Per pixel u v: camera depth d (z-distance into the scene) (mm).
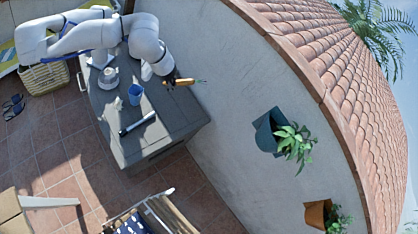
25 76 596
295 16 1644
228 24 556
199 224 1040
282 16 1504
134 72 775
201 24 654
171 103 790
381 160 1234
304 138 521
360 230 361
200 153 1166
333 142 429
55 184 694
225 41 608
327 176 482
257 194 863
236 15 511
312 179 543
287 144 420
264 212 879
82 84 1104
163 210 364
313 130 481
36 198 298
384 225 919
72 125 935
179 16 728
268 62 515
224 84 721
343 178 424
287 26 1438
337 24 2492
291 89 492
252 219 1021
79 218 685
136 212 525
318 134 469
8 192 156
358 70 1784
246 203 991
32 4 515
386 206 1013
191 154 1289
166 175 1124
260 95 602
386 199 1075
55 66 786
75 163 841
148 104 729
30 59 175
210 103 851
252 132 713
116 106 642
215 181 1182
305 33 1511
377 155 1217
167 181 1106
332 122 398
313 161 518
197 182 1203
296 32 1477
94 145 968
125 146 593
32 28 142
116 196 890
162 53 352
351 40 2388
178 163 1211
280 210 760
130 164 575
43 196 600
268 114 564
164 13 802
